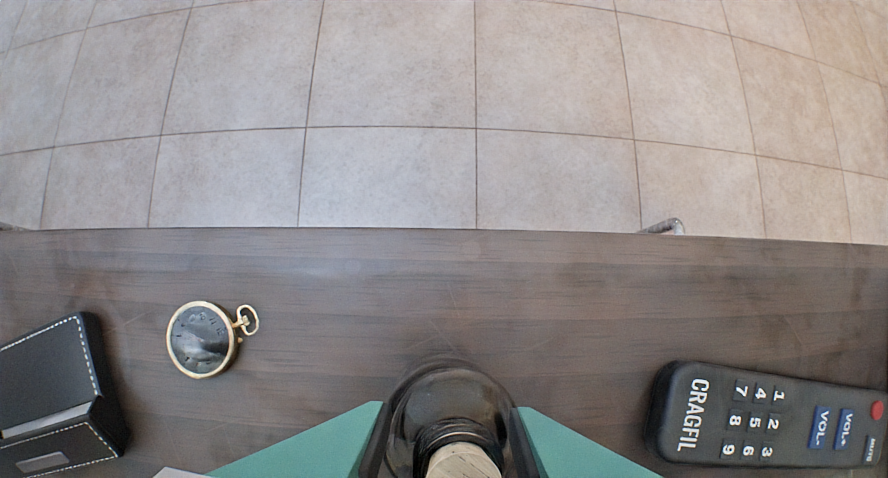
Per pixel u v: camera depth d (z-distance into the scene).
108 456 0.149
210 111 0.741
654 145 0.794
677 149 0.798
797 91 0.849
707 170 0.798
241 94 0.749
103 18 0.749
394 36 0.783
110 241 0.175
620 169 0.782
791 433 0.170
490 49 0.793
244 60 0.758
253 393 0.173
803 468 0.170
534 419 0.099
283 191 0.734
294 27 0.772
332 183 0.741
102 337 0.169
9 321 0.164
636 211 0.775
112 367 0.168
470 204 0.754
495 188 0.760
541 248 0.189
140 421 0.166
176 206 0.716
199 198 0.721
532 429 0.093
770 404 0.171
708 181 0.795
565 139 0.781
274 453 0.072
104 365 0.164
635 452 0.181
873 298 0.201
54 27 0.738
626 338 0.187
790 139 0.828
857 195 0.831
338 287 0.181
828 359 0.194
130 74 0.738
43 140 0.707
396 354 0.179
